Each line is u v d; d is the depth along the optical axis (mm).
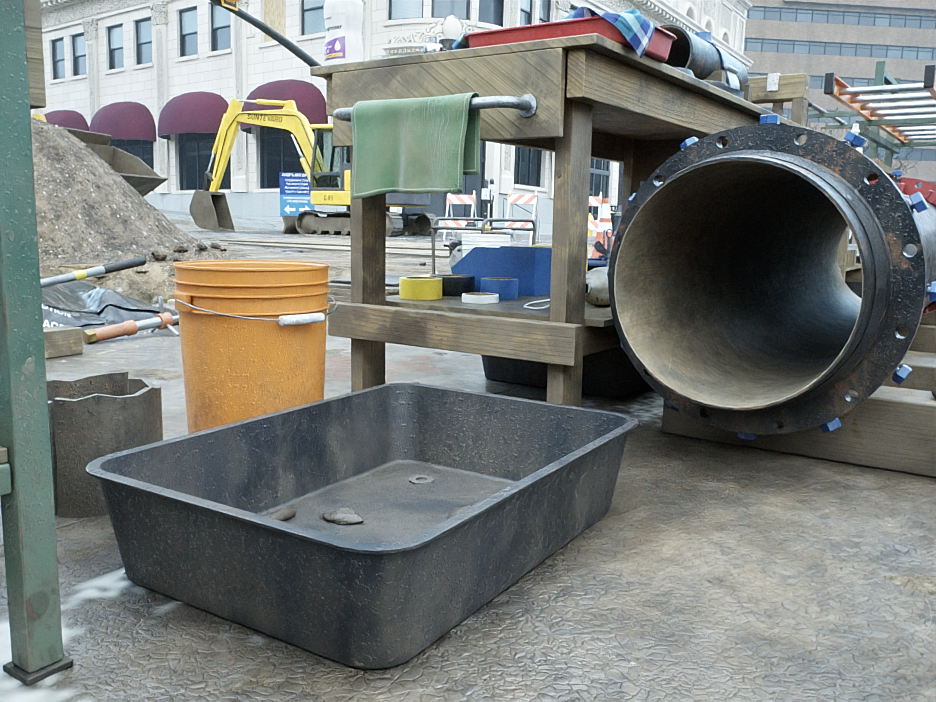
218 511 883
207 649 888
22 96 757
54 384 1382
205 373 1524
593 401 2144
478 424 1493
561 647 906
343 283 4580
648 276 1669
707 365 1698
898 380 1447
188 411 1585
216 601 949
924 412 1535
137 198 8938
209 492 1195
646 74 1770
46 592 824
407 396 1568
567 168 1617
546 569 1107
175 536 959
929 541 1231
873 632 952
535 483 1037
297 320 1503
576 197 1644
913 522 1309
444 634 925
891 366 1413
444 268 7654
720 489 1454
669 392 1642
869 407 1587
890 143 5490
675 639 928
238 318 1490
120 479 979
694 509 1350
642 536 1230
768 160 1358
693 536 1233
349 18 1846
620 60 1646
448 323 1777
